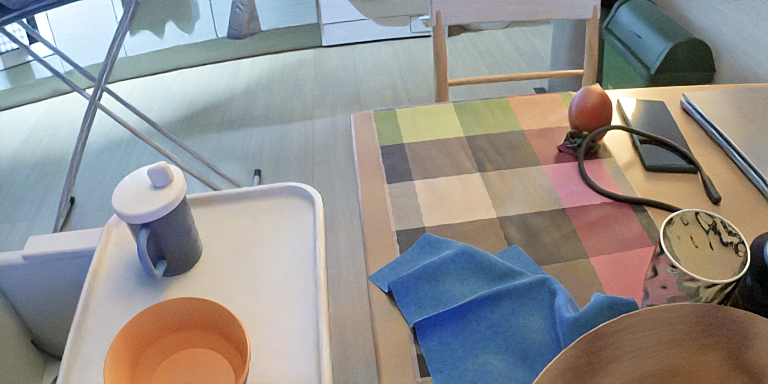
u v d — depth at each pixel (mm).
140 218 436
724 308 338
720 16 1361
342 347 1307
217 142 2040
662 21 1442
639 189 574
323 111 2159
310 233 534
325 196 1754
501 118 693
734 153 596
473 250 497
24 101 2535
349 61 2493
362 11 2519
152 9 2319
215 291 480
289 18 2472
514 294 452
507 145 647
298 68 2475
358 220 1659
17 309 582
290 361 420
